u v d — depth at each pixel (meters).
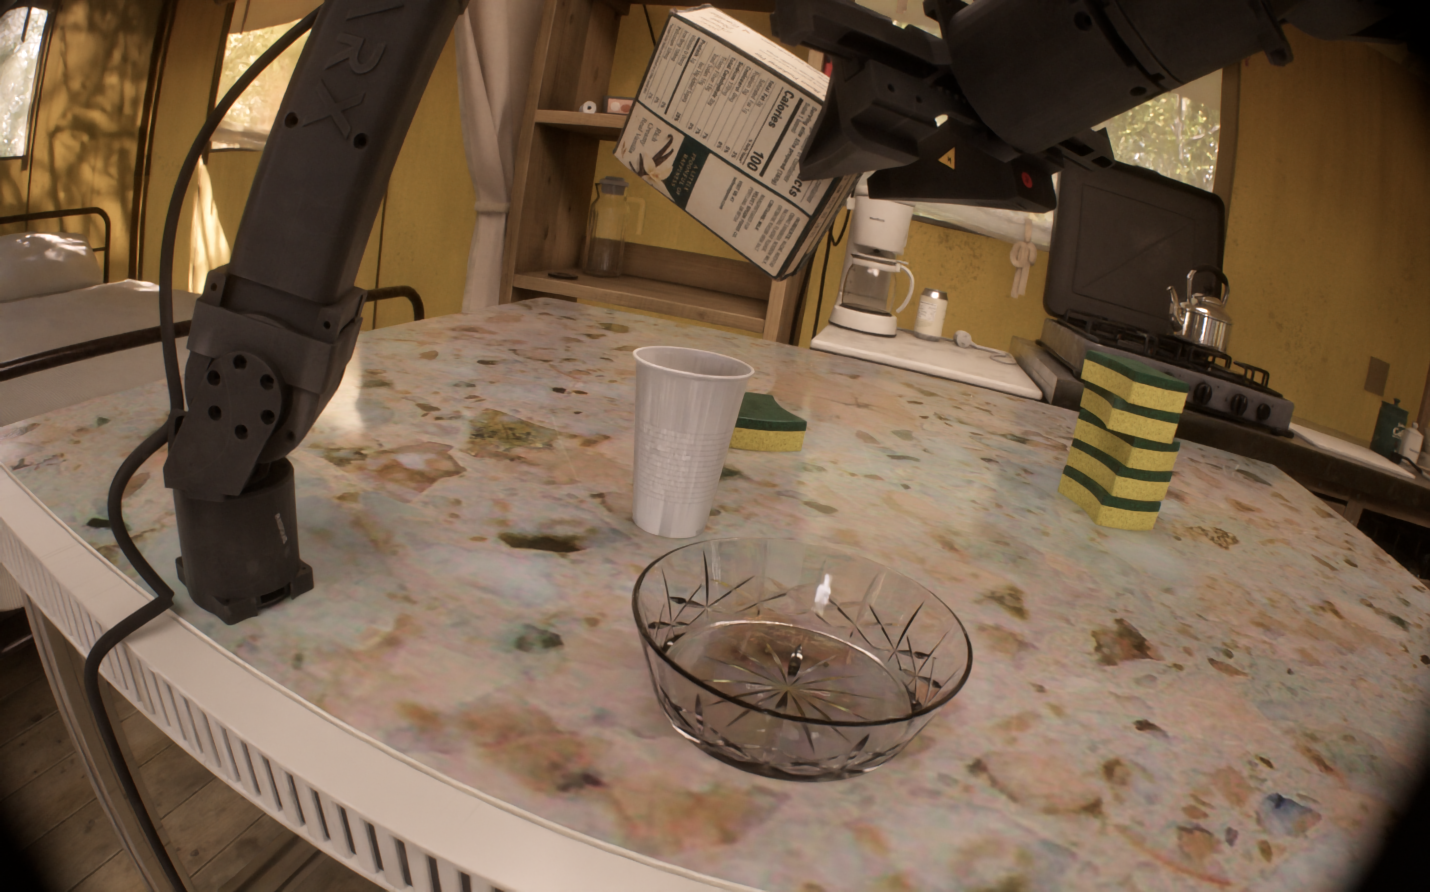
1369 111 1.274
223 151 2.401
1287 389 1.570
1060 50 0.174
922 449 0.697
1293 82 1.358
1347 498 1.035
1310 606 0.424
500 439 0.542
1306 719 0.276
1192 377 1.099
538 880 0.185
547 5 1.482
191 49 2.376
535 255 1.734
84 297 1.905
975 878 0.197
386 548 0.356
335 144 0.228
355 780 0.205
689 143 0.322
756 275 1.860
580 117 1.526
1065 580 0.442
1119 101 0.179
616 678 0.291
